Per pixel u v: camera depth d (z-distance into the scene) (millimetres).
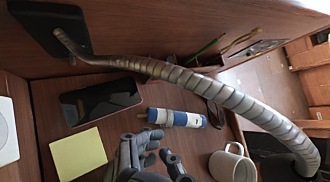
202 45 284
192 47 281
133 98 301
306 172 69
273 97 1992
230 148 404
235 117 402
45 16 106
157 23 171
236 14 196
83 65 239
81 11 117
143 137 146
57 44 142
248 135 813
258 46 393
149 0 131
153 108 294
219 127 402
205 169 354
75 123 247
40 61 191
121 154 112
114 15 140
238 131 400
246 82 1788
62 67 226
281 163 90
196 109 379
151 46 230
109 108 276
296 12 213
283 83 2193
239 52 408
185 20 179
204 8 164
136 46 217
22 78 225
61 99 245
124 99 292
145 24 167
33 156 210
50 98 245
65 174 227
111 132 277
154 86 337
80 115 252
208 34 239
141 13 146
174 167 147
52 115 242
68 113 245
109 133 275
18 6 98
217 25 214
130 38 190
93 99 267
